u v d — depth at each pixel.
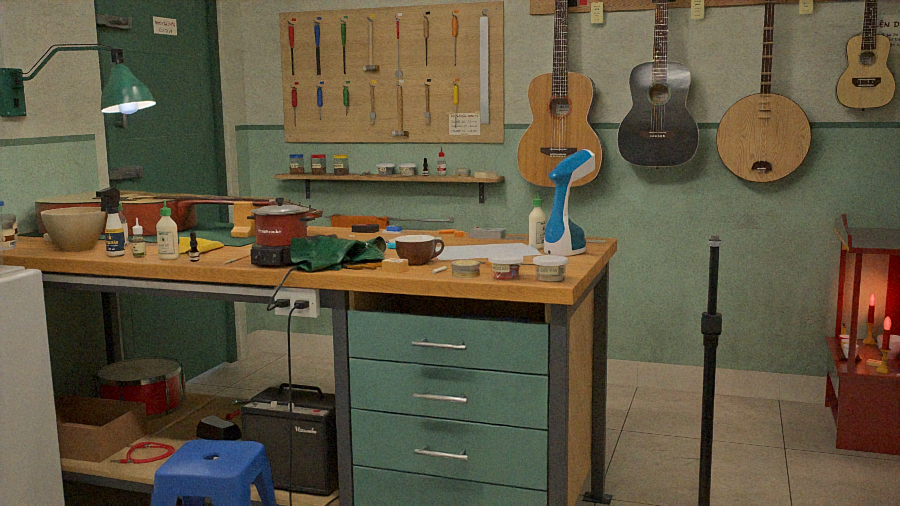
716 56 3.504
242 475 1.976
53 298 3.103
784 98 3.366
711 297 1.789
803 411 3.521
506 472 2.132
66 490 2.895
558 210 2.359
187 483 1.962
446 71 3.871
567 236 2.348
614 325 3.836
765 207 3.542
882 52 3.218
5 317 2.304
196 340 4.029
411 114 3.961
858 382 3.080
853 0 3.308
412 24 3.885
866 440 3.105
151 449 2.729
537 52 3.739
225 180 4.154
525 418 2.091
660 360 3.796
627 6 3.564
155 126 3.679
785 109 3.372
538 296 1.995
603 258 2.397
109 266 2.388
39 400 2.431
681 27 3.529
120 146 3.477
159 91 3.695
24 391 2.377
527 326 2.048
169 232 2.375
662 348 3.783
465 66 3.838
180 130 3.845
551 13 3.671
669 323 3.754
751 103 3.409
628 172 3.700
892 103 3.325
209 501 2.460
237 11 4.146
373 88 4.000
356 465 2.278
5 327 2.306
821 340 3.560
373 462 2.253
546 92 3.618
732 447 3.170
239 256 2.435
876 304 3.468
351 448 2.276
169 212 2.380
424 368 2.157
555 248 2.360
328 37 4.030
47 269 2.463
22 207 2.951
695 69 3.539
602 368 2.678
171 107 3.777
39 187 3.018
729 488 2.840
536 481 2.110
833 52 3.362
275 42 4.143
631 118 3.520
